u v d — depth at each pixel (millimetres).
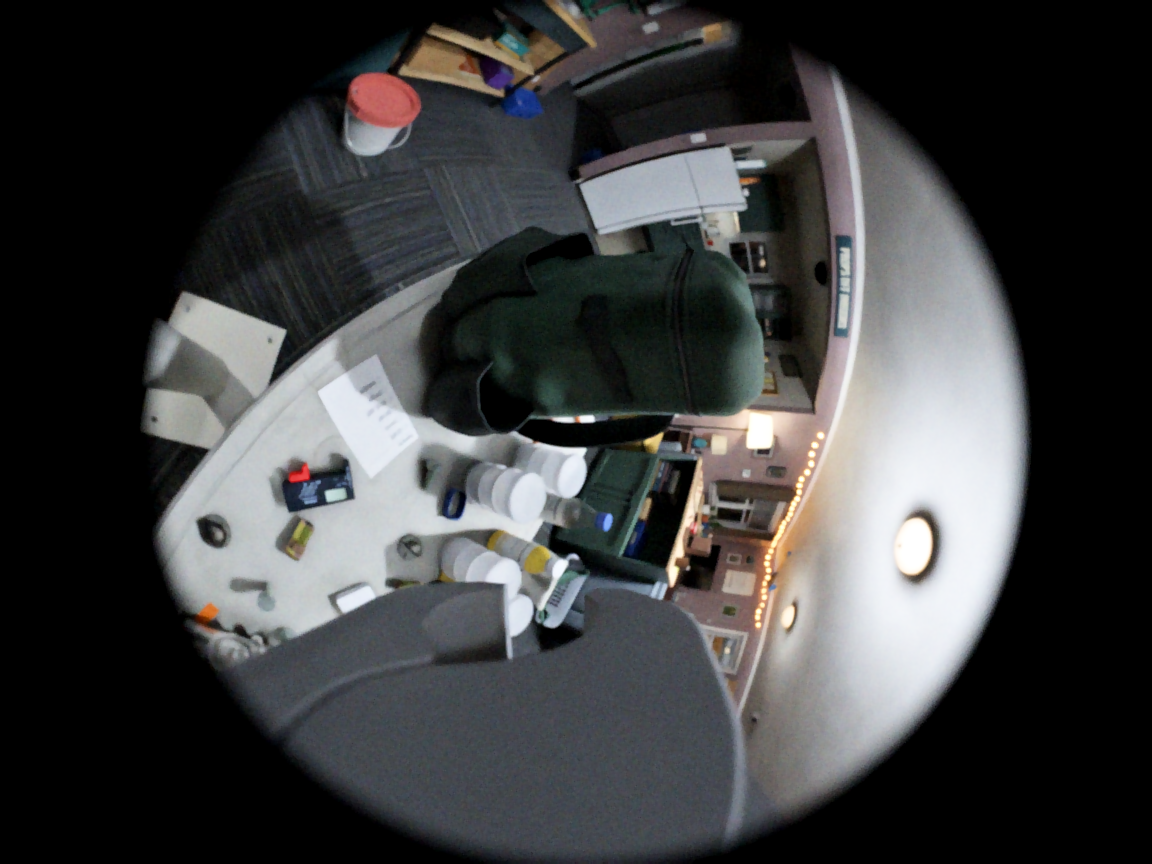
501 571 536
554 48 514
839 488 1848
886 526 910
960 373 350
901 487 823
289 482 183
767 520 3723
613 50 585
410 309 333
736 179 1197
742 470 3268
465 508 458
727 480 3532
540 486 640
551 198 1538
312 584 199
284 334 468
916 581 483
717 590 3983
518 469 574
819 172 801
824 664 988
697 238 2880
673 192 1517
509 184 1188
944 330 408
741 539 4387
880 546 921
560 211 1650
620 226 1943
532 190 1363
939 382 502
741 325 192
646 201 1672
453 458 434
